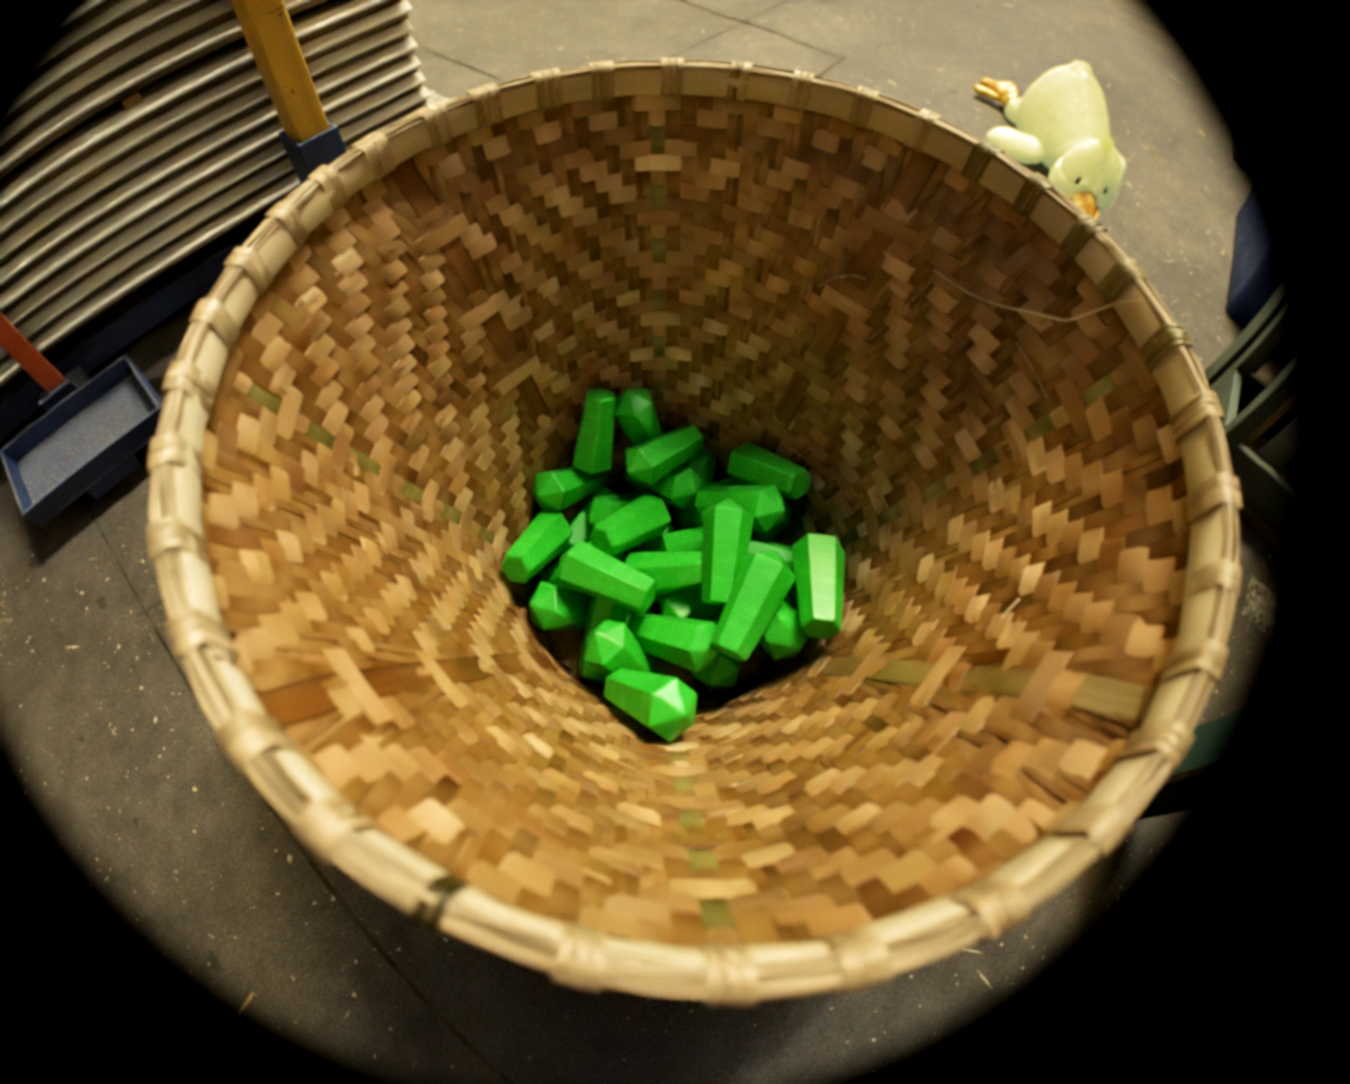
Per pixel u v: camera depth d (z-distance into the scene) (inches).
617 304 19.69
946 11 51.22
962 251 14.17
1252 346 22.78
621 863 8.21
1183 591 8.12
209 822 17.66
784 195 16.55
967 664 11.19
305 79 23.23
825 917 6.65
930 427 16.07
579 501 23.64
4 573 22.16
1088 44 49.65
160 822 17.53
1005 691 9.66
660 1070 14.16
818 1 51.17
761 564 16.60
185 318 29.98
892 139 14.31
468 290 16.47
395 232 14.18
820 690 14.66
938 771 8.95
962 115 40.26
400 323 15.07
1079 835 5.84
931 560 14.96
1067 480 11.77
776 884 7.75
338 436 13.66
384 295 14.47
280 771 6.46
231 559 9.19
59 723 19.02
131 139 21.72
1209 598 7.23
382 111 30.05
